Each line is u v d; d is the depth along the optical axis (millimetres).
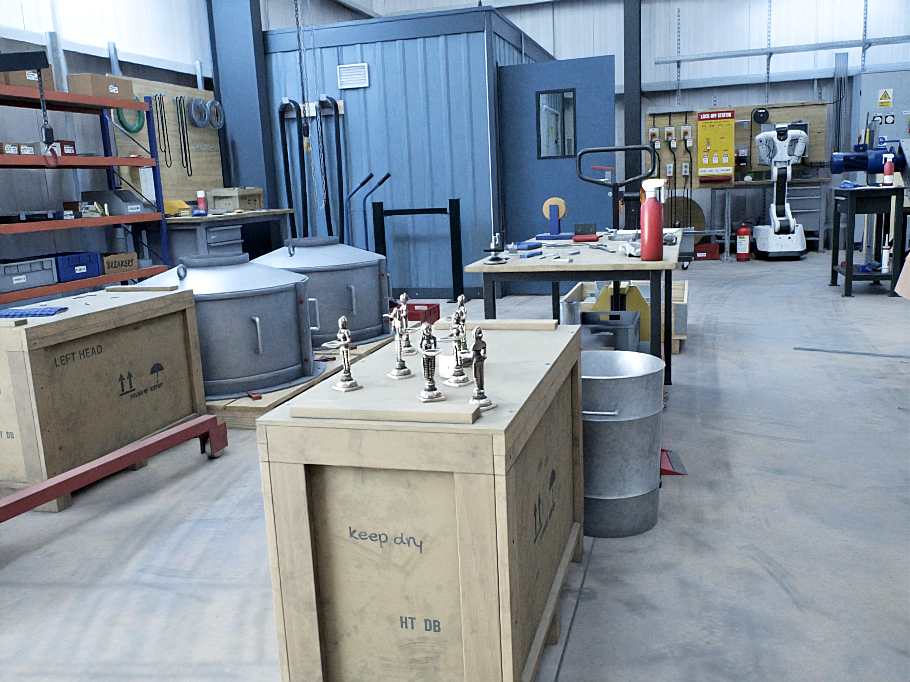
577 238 3536
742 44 10554
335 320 4932
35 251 5810
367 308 5061
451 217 7194
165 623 2056
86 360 2976
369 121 7461
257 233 7859
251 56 7515
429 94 7255
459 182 7337
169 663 1879
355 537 1473
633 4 10218
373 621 1498
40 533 2655
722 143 9293
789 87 10500
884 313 5776
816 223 9947
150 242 6397
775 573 2157
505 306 6953
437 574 1440
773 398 3790
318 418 1448
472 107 7170
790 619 1934
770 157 10219
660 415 2423
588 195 7157
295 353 4089
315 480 1473
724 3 10519
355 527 1469
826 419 3439
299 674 1545
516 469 1521
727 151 9295
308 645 1526
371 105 7426
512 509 1395
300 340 4130
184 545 2510
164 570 2348
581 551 2285
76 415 2930
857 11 10118
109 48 6226
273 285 3939
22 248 5698
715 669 1755
